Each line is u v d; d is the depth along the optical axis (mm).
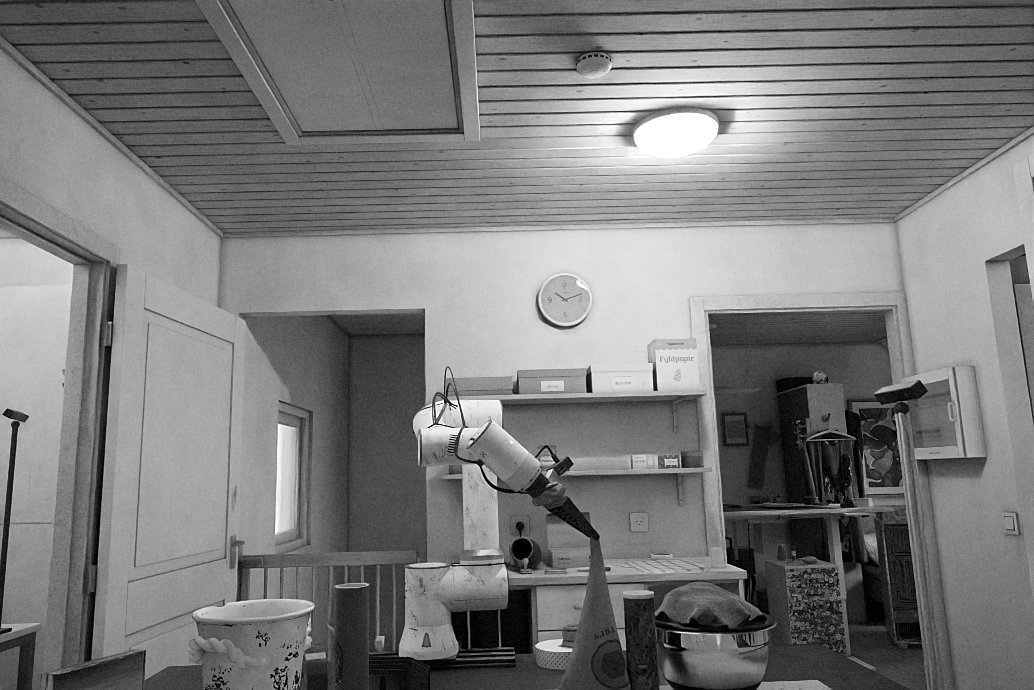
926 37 2154
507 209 3455
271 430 4087
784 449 7124
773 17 2038
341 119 2550
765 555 7028
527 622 3355
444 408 1774
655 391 3313
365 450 6170
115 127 2558
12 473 2595
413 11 1971
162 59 2168
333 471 5603
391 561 3442
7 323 2980
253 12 1957
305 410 4932
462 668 1810
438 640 1818
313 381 5057
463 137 2677
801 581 4983
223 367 3279
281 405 4376
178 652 2807
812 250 3695
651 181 3165
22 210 2101
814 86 2413
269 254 3662
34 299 2998
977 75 2373
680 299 3644
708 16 2025
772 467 7172
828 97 2488
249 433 3722
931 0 1983
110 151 2625
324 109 2478
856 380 7328
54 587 2366
